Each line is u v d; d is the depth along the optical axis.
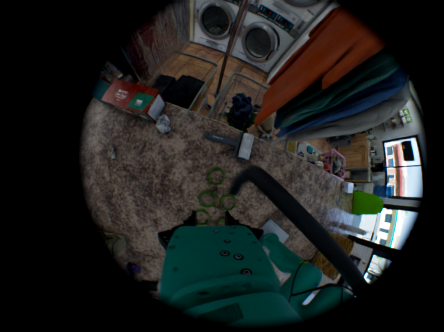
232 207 0.421
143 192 0.286
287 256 0.298
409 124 0.975
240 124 0.870
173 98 0.674
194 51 1.251
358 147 1.882
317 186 0.653
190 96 0.731
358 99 0.213
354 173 2.136
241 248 0.079
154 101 0.270
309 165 0.634
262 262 0.063
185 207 0.351
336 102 0.248
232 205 0.427
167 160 0.345
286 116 0.487
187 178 0.371
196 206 0.369
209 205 0.391
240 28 0.993
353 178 2.122
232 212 0.423
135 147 0.289
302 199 0.585
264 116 0.510
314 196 0.632
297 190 0.574
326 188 0.699
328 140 2.222
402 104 0.128
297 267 0.235
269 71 1.722
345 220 0.856
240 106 0.767
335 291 0.121
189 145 0.387
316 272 0.193
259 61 1.338
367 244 1.185
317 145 2.088
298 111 0.406
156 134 0.333
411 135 0.943
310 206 0.610
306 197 0.600
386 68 0.101
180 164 0.366
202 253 0.063
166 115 0.354
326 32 0.204
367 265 0.928
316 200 0.639
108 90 0.168
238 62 1.567
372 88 0.168
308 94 0.364
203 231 0.101
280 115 0.540
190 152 0.386
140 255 0.218
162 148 0.340
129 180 0.264
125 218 0.229
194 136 0.398
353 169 1.999
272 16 0.755
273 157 0.531
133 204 0.258
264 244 0.411
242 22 0.896
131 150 0.280
